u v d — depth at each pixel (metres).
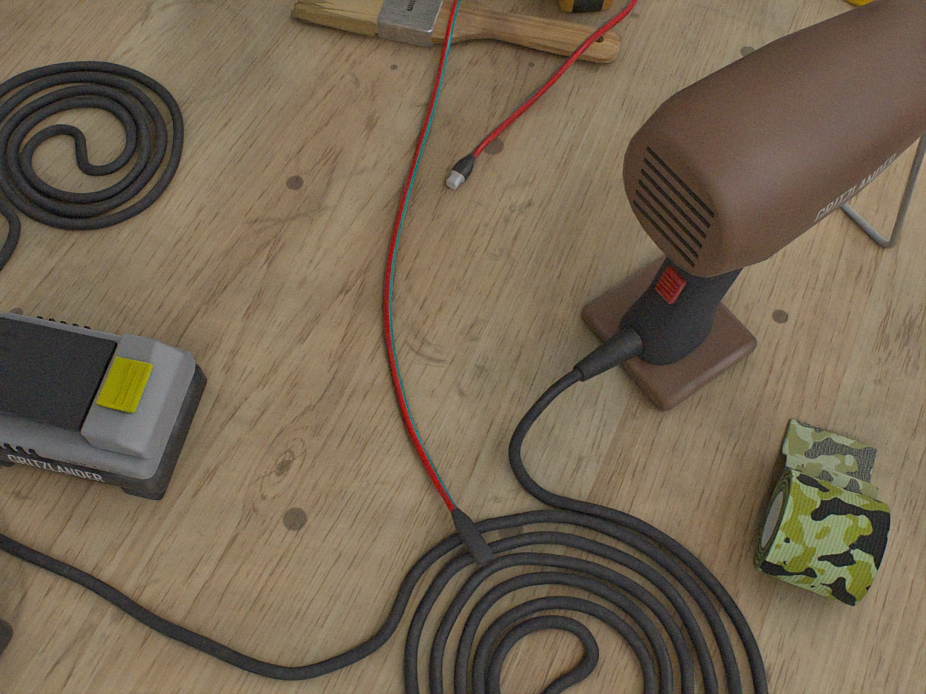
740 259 0.440
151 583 0.532
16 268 0.619
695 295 0.528
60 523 0.547
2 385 0.519
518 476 0.552
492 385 0.584
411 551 0.540
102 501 0.552
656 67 0.692
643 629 0.516
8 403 0.514
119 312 0.605
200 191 0.645
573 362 0.590
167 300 0.609
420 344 0.596
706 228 0.432
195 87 0.684
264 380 0.585
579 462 0.562
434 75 0.689
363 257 0.623
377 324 0.602
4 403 0.514
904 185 0.647
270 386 0.583
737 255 0.435
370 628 0.521
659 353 0.566
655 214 0.462
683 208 0.440
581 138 0.664
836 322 0.602
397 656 0.515
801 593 0.529
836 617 0.524
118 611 0.525
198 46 0.700
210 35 0.705
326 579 0.533
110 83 0.679
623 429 0.571
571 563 0.530
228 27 0.708
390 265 0.614
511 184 0.648
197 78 0.687
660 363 0.571
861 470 0.559
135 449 0.505
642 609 0.526
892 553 0.539
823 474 0.535
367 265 0.620
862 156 0.437
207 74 0.689
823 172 0.426
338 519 0.548
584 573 0.534
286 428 0.572
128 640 0.519
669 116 0.432
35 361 0.525
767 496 0.553
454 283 0.614
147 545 0.541
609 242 0.628
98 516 0.548
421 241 0.628
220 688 0.508
